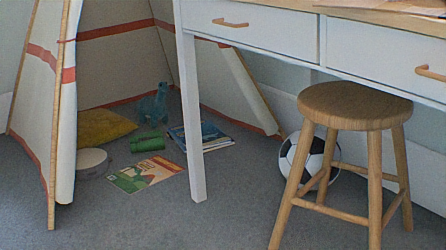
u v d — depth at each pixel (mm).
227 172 1704
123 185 1644
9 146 2027
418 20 619
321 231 1331
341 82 1205
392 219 1355
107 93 2320
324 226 1353
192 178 1493
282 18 901
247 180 1641
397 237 1269
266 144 1908
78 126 1949
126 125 2012
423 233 1273
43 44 1758
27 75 1914
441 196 1325
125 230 1388
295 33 882
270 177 1651
